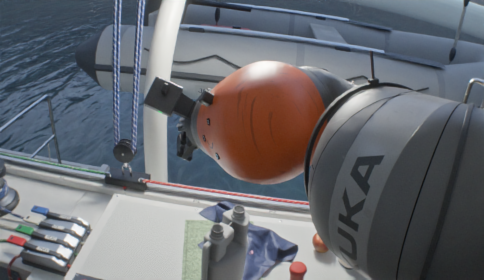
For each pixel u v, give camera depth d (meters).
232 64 1.813
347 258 0.211
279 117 0.300
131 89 1.988
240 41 1.883
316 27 2.685
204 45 1.855
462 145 0.159
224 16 2.840
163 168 1.359
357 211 0.188
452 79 1.841
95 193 1.133
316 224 0.228
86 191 1.135
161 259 0.875
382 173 0.179
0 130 1.638
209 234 0.650
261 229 0.966
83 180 1.138
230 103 0.312
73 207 1.055
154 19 2.082
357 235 0.190
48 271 0.817
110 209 1.015
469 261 0.147
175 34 1.235
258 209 1.122
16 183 1.107
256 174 0.318
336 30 2.695
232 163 0.331
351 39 2.815
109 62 1.862
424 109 0.189
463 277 0.151
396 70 1.837
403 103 0.202
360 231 0.187
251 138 0.303
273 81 0.312
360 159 0.193
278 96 0.305
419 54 2.695
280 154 0.305
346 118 0.218
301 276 0.740
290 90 0.314
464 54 2.511
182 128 0.582
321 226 0.222
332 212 0.207
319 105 0.346
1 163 0.955
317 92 0.352
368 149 0.192
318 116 0.339
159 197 1.120
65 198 1.086
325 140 0.224
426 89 1.793
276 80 0.314
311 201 0.228
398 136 0.183
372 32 2.834
